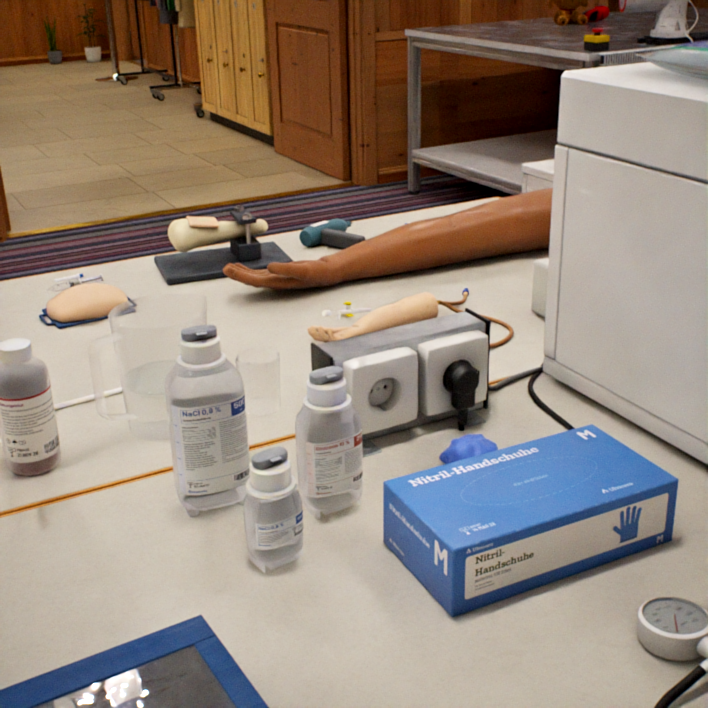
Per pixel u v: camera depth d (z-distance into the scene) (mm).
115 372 1298
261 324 1443
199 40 6904
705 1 6141
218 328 1433
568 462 921
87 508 993
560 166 1129
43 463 1050
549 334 1213
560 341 1196
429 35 4580
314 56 5330
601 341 1128
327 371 929
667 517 901
